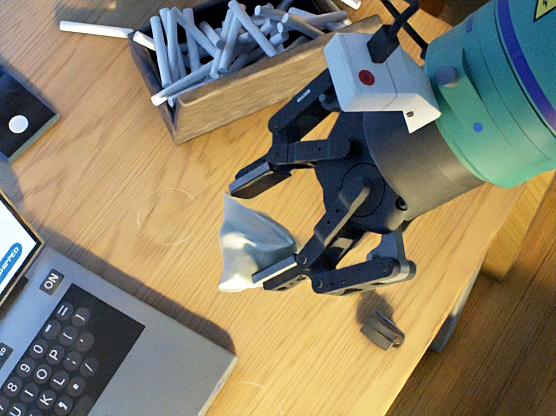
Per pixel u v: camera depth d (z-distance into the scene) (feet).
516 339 5.935
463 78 1.843
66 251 3.523
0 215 3.238
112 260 3.510
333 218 2.133
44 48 3.845
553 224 6.219
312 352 3.383
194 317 3.431
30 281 3.427
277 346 3.392
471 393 5.810
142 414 3.251
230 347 3.390
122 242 3.536
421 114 1.870
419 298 3.456
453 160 1.952
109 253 3.520
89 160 3.659
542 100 1.794
